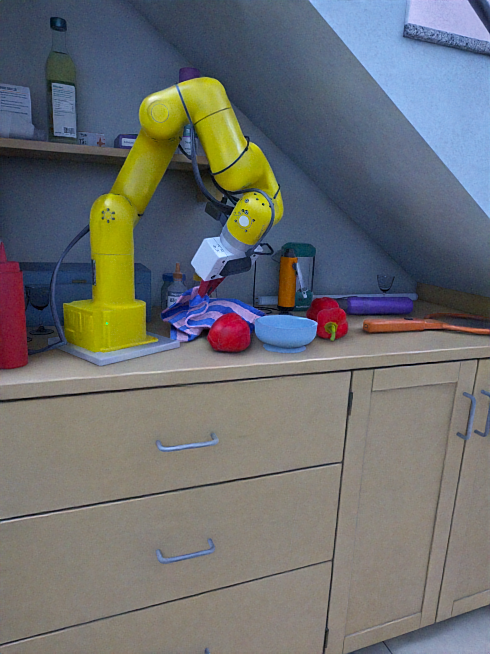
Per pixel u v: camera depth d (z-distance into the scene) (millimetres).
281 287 1076
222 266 955
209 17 999
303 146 1277
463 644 1267
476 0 923
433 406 1080
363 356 963
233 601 993
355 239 1559
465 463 1157
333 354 959
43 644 856
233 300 1076
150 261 1332
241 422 899
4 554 791
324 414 966
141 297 1136
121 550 869
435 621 1264
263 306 1426
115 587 883
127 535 867
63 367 807
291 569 1033
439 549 1197
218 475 908
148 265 1333
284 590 1038
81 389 770
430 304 1598
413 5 1766
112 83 1194
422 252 1418
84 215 1242
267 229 901
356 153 1128
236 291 1448
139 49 1199
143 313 919
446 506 1169
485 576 1303
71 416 778
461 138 940
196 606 961
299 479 982
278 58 975
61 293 1069
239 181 867
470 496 1193
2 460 754
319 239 1510
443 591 1243
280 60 977
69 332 892
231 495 929
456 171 955
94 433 799
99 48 1166
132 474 842
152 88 1231
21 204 1183
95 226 855
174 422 848
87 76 1171
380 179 1169
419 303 1607
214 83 828
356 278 1595
